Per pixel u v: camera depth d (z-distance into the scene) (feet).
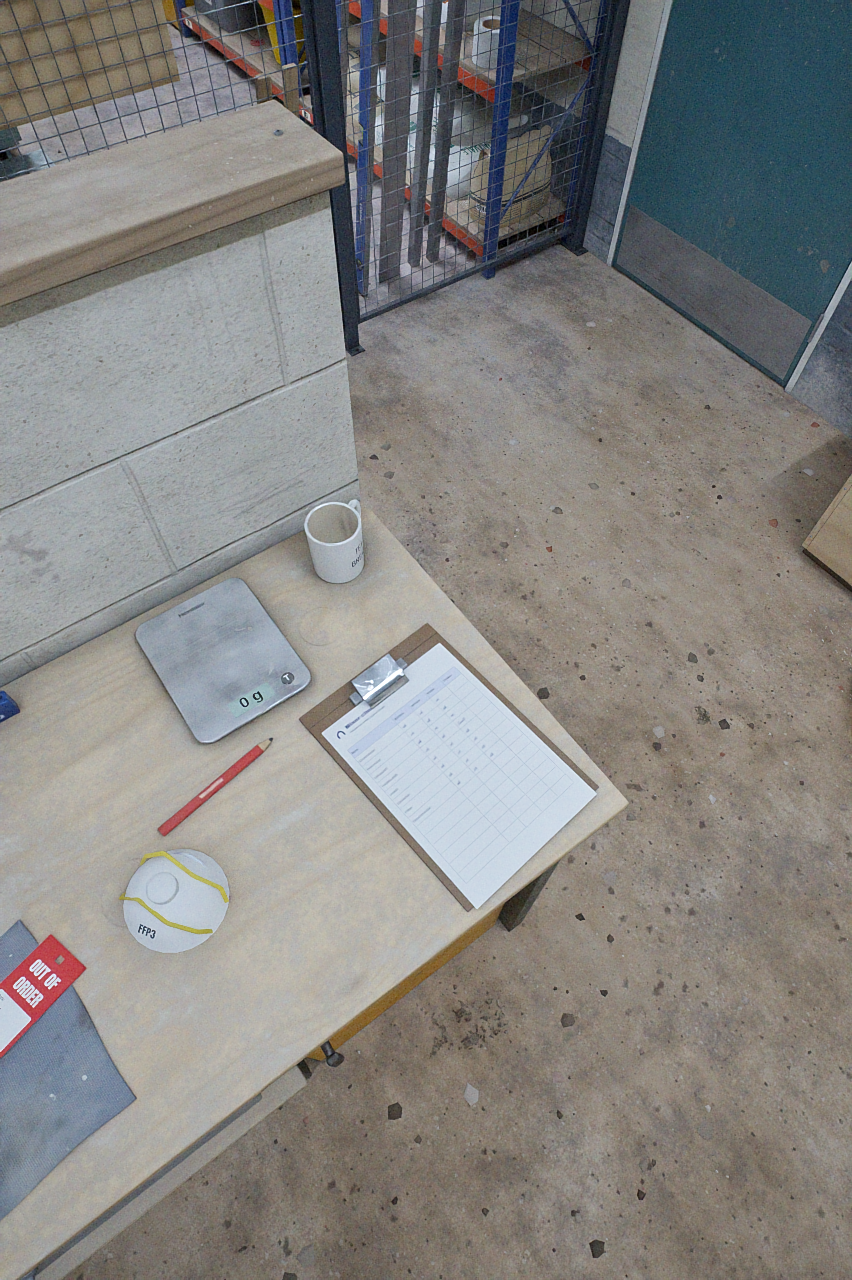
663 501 7.652
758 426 8.247
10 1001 2.612
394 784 3.065
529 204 9.396
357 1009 2.639
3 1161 2.393
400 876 2.883
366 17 6.631
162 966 2.705
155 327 2.536
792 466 7.934
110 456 2.796
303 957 2.727
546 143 8.686
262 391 3.007
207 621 3.415
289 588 3.590
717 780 6.074
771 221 7.687
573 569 7.181
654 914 5.519
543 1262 4.463
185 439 2.948
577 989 5.247
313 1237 4.512
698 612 6.937
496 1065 4.997
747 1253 4.497
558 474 7.832
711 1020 5.155
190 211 2.265
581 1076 4.970
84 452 2.717
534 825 2.982
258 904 2.822
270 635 3.380
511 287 9.528
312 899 2.834
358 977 2.694
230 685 3.244
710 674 6.592
